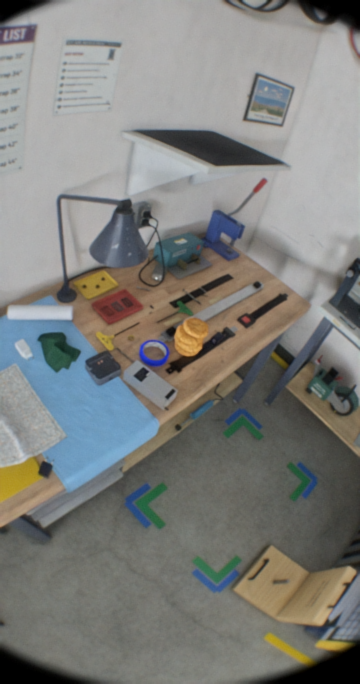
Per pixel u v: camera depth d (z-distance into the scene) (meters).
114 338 1.121
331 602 0.923
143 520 1.501
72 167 0.945
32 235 1.025
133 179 1.130
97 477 1.030
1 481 0.709
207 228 1.757
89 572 1.243
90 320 1.155
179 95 0.981
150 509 1.552
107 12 0.542
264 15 0.801
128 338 1.126
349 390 1.810
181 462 1.776
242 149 1.033
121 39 0.658
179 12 0.655
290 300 1.476
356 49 0.915
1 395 0.875
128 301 1.252
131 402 0.967
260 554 1.444
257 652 0.992
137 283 1.339
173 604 1.193
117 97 0.841
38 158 0.831
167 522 1.518
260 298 1.434
